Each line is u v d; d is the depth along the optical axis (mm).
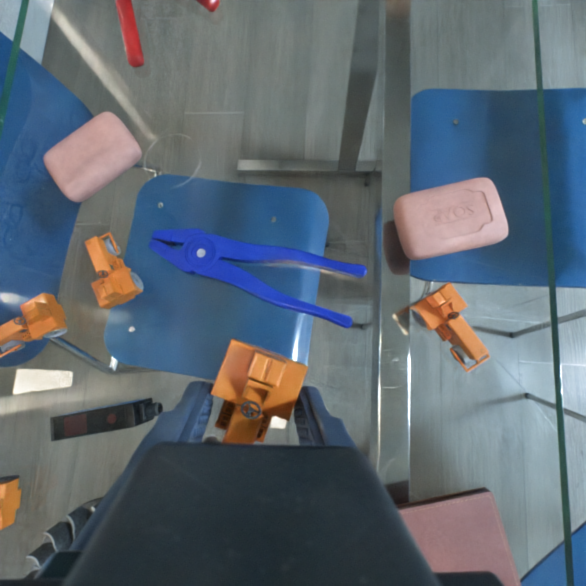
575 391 947
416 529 259
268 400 140
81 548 60
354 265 294
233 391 139
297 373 142
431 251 280
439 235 278
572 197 592
